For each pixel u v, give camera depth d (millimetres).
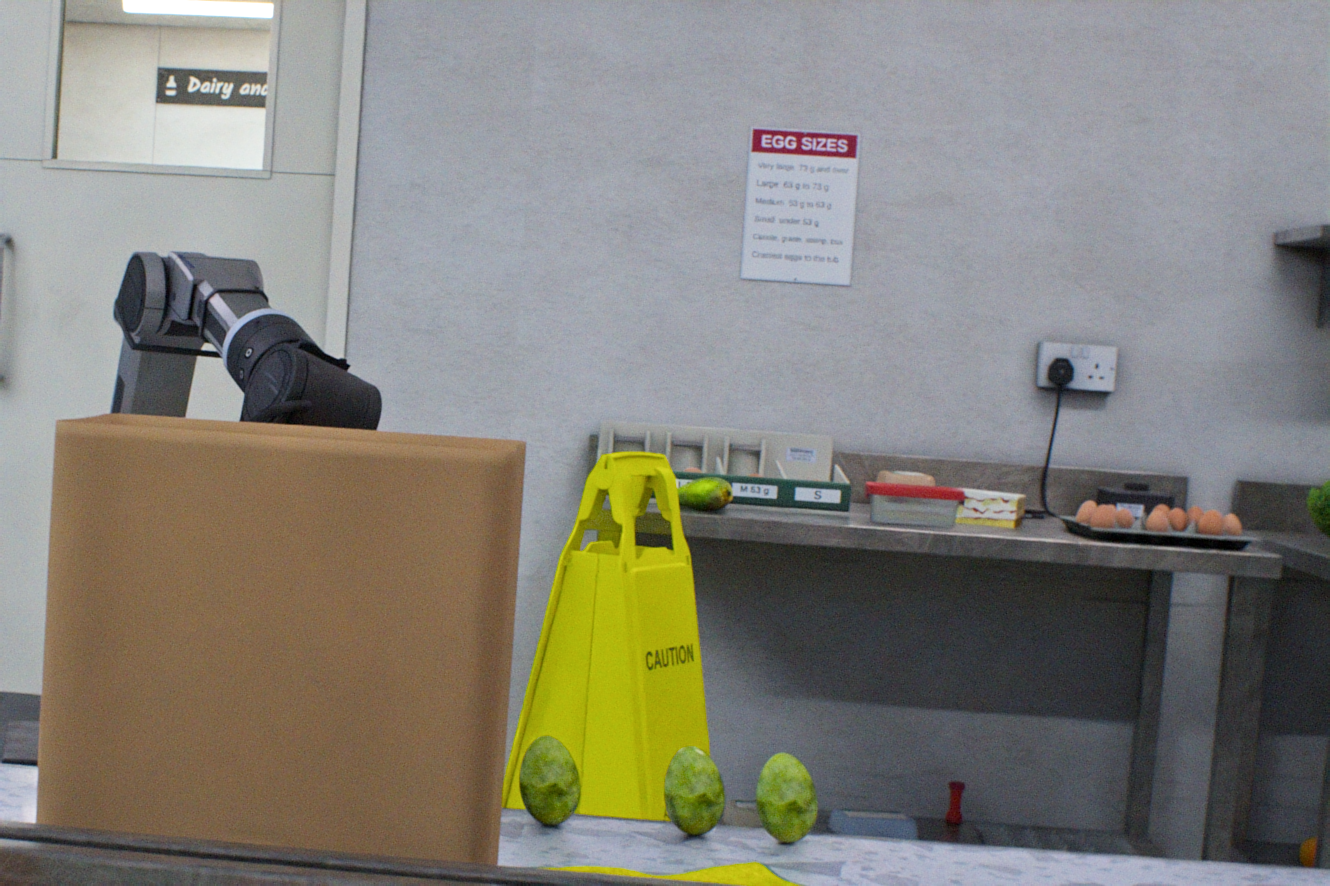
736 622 4439
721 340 4404
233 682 971
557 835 1424
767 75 4357
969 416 4357
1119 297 4306
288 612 966
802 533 3731
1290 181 4250
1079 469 4309
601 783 3423
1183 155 4271
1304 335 4267
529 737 3487
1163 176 4279
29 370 4722
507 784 3498
